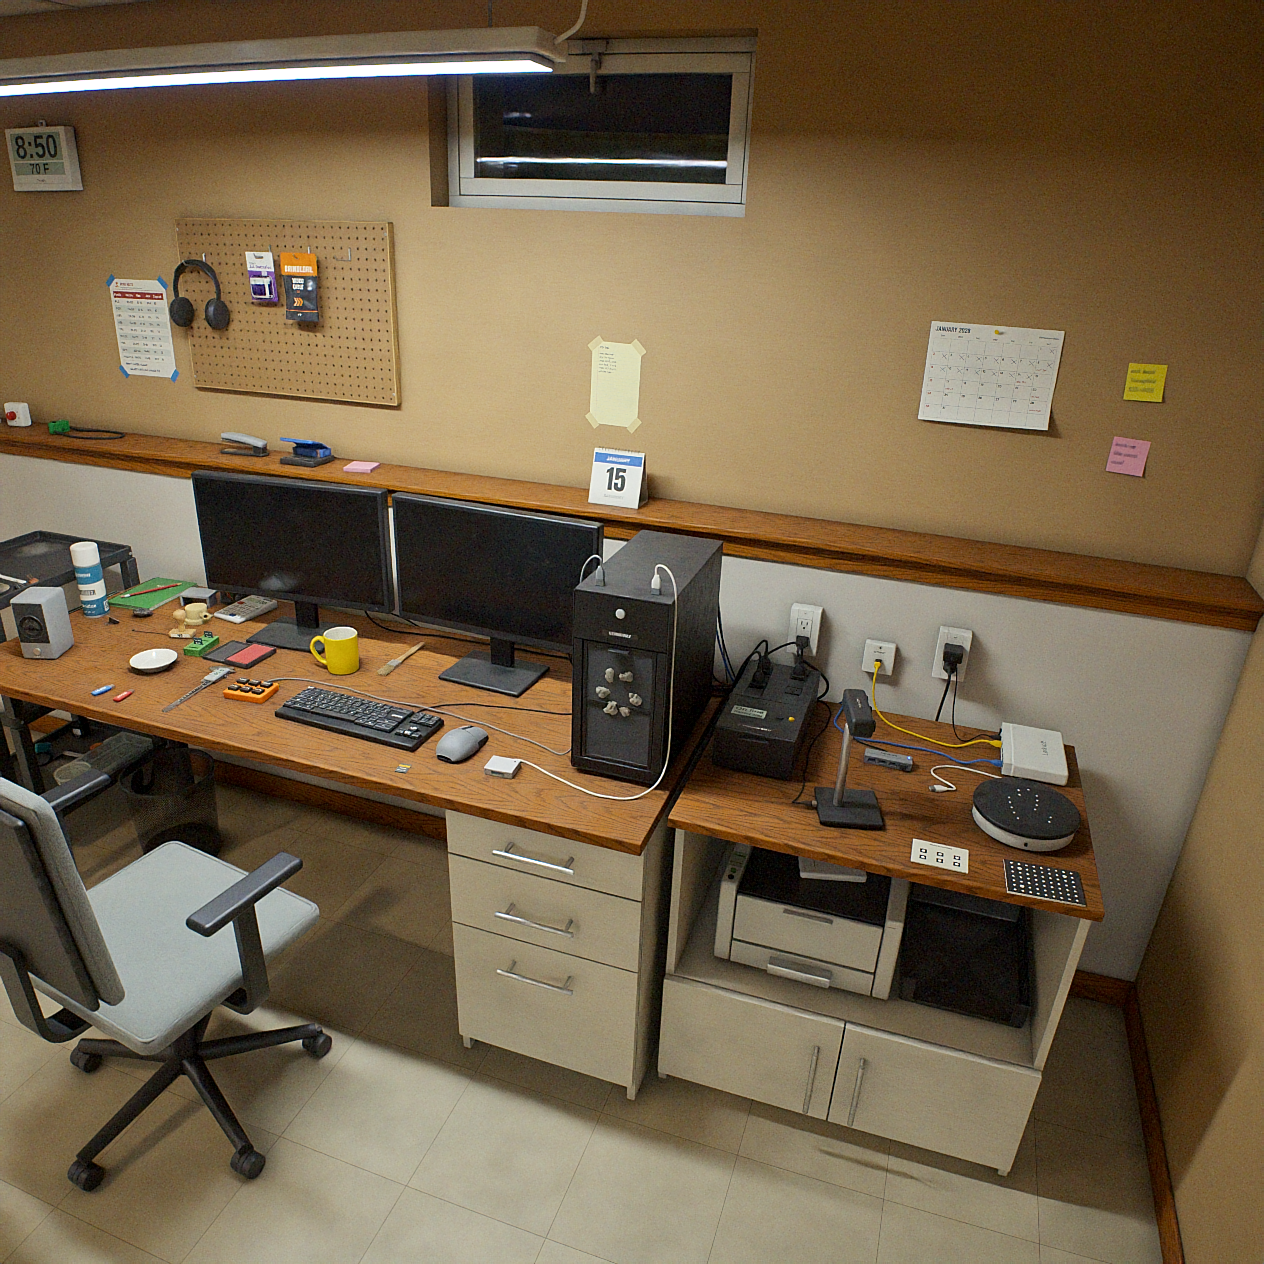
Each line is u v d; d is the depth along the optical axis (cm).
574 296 226.0
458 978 202.0
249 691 210.9
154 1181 178.8
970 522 215.7
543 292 228.2
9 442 283.2
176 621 238.1
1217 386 188.8
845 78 190.0
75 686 213.4
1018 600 204.0
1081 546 209.6
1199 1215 161.3
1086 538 208.6
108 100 246.6
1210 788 200.4
